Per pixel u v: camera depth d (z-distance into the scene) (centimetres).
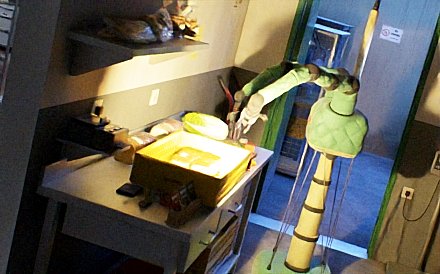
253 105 308.2
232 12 434.8
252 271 394.4
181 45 271.9
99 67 231.4
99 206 231.4
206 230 257.5
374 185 710.7
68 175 251.0
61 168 245.3
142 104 317.1
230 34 447.2
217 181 257.3
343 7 858.2
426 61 469.5
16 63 219.1
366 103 870.5
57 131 237.9
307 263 384.6
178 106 376.6
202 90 418.0
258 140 487.3
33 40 217.1
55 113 232.4
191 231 230.3
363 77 866.5
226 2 413.3
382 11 851.4
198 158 298.8
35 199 236.4
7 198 226.3
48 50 216.7
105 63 230.9
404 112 864.6
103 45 222.1
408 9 846.2
